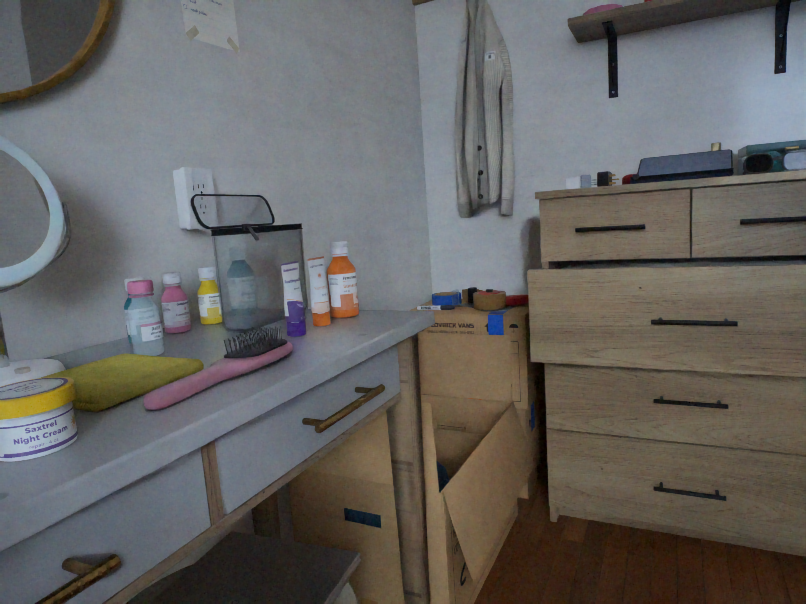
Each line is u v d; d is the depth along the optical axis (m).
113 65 0.915
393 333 0.822
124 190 0.935
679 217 1.314
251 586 0.689
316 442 0.711
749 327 1.147
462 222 2.037
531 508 1.682
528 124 1.876
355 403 0.726
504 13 1.853
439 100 2.002
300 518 1.294
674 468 1.409
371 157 1.704
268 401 0.567
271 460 0.631
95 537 0.437
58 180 0.833
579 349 1.311
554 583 1.337
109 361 0.666
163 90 1.006
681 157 1.516
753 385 1.300
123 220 0.933
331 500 1.243
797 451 1.281
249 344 0.666
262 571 0.718
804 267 1.088
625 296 1.246
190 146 1.063
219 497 0.561
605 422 1.469
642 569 1.365
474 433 1.673
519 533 1.557
